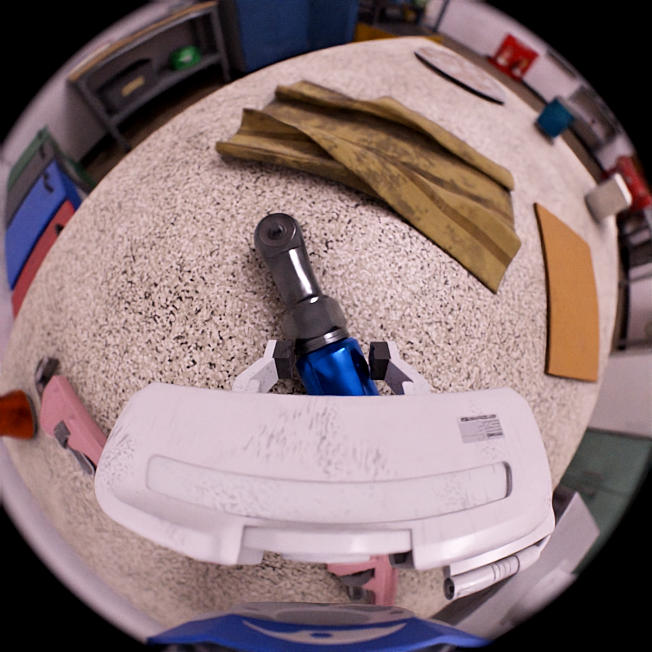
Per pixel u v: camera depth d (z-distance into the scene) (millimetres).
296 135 194
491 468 69
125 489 58
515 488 58
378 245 191
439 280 190
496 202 207
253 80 217
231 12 520
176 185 189
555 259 198
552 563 135
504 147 228
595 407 769
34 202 320
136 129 1025
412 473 72
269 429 89
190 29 625
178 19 401
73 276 172
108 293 173
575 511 151
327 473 75
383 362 132
